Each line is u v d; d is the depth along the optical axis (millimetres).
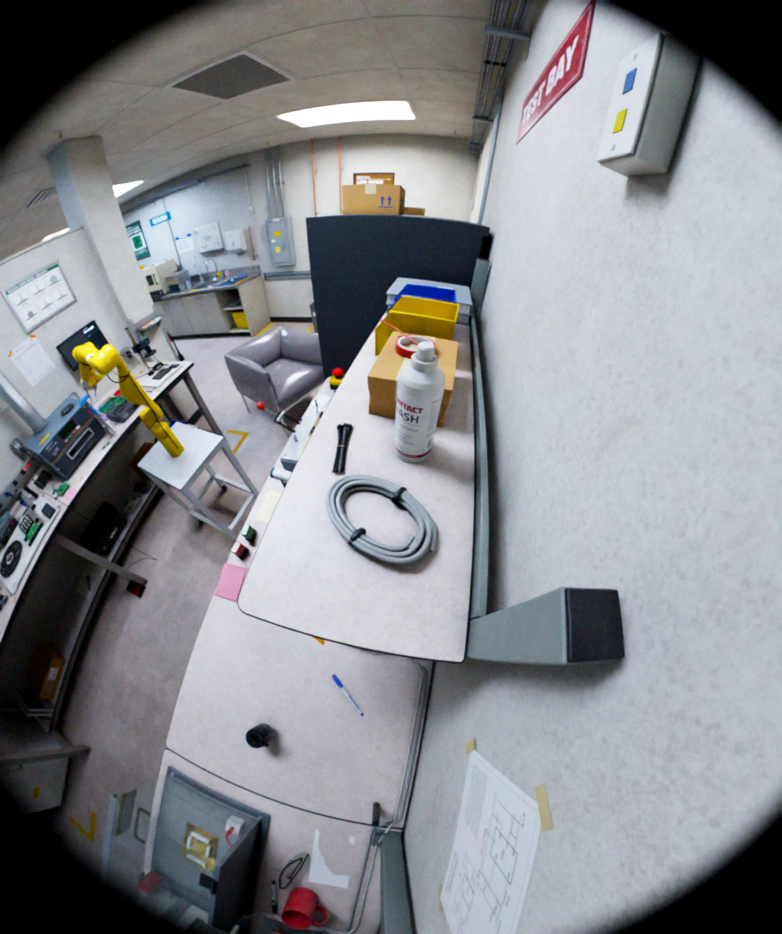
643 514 141
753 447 66
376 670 644
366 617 298
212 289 2928
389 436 483
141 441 1832
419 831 277
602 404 205
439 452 467
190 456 1213
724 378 83
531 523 322
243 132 1175
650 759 63
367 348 681
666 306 120
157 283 2840
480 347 913
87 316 1025
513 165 514
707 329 90
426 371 322
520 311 472
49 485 846
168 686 1035
